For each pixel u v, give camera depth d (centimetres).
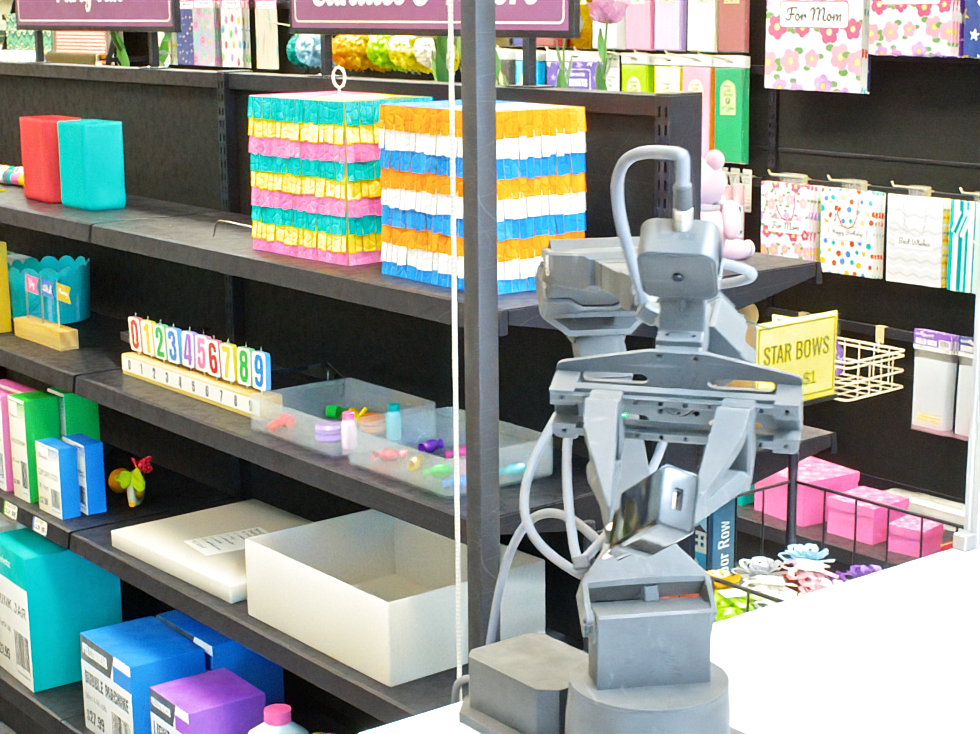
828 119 471.9
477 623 221.6
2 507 346.9
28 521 337.2
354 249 262.3
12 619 345.6
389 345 300.5
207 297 349.0
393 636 247.5
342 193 260.5
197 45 713.4
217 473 356.0
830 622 165.9
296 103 266.4
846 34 451.2
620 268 129.9
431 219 243.1
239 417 285.2
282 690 325.3
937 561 183.5
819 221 470.6
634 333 240.4
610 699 127.7
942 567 181.6
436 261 243.5
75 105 384.2
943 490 458.8
